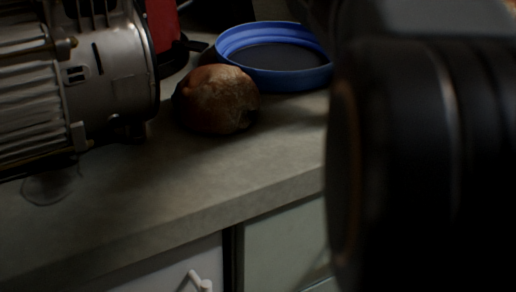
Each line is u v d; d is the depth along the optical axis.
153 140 0.611
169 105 0.678
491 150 0.156
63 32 0.496
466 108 0.160
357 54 0.181
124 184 0.543
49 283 0.463
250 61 0.779
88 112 0.533
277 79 0.691
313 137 0.622
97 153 0.588
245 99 0.618
